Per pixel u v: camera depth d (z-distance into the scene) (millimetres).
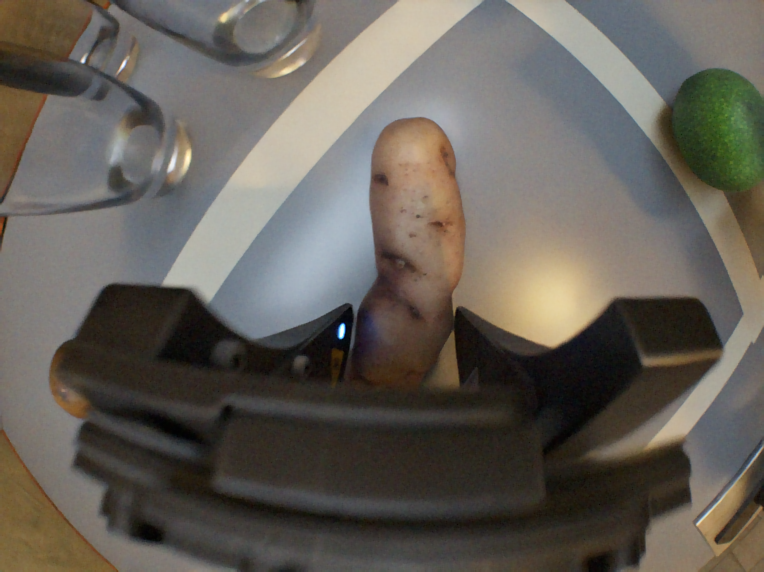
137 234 181
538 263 160
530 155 153
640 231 151
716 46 119
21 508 211
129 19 161
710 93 80
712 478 163
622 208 151
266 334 179
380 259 140
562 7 136
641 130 143
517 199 157
